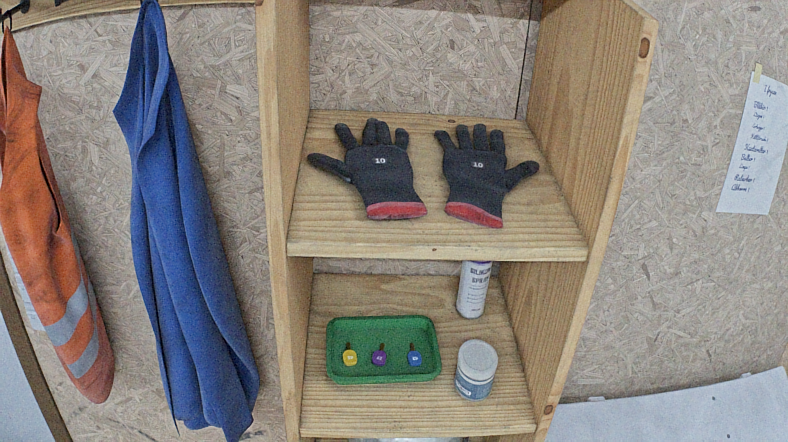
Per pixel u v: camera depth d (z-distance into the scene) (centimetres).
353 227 64.9
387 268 106.9
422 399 84.3
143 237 82.4
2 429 155.6
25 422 150.8
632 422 112.1
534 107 87.3
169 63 74.0
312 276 103.8
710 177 100.8
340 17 82.7
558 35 75.8
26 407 146.4
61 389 122.0
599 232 63.1
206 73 85.4
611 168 59.2
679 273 113.0
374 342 92.4
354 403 82.8
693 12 83.4
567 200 72.8
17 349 113.3
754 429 106.9
